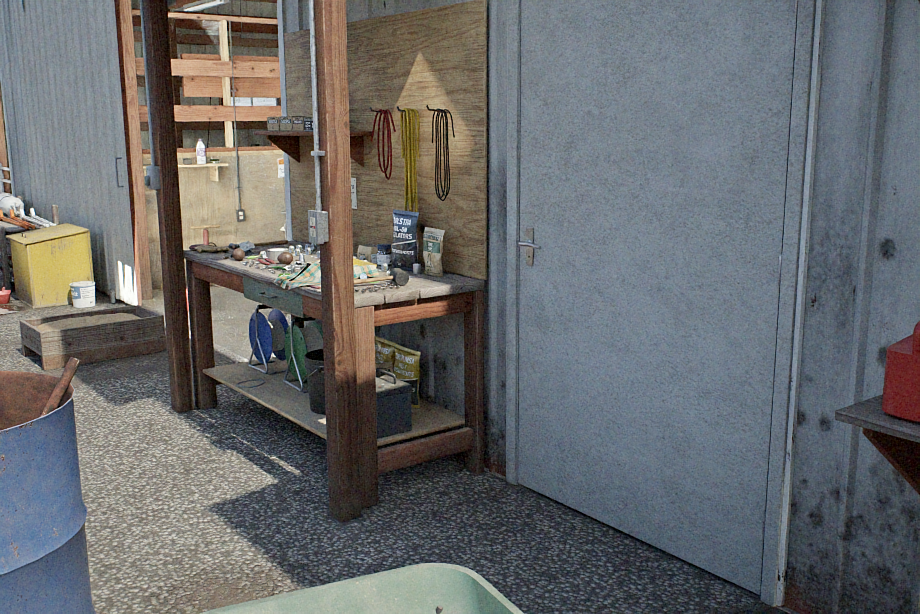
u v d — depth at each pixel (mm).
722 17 2753
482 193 3727
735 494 2935
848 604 2678
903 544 2520
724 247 2850
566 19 3270
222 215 8668
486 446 3996
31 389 2302
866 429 2177
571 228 3382
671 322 3057
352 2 4415
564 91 3323
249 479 3902
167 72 4502
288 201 5169
